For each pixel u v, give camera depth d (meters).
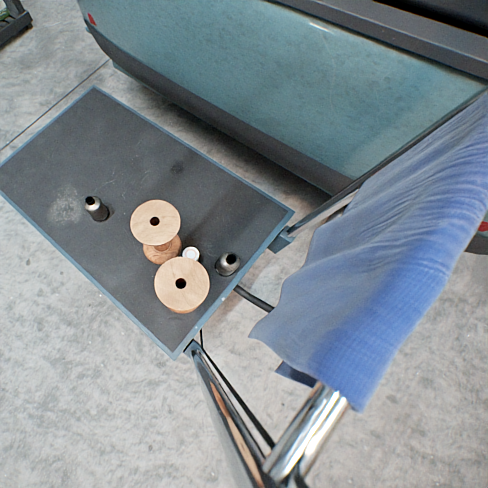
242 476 0.117
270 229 0.546
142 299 0.522
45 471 0.698
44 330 0.822
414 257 0.131
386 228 0.183
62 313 0.834
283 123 0.496
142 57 0.634
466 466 0.623
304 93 0.423
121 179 0.621
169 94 0.688
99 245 0.570
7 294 0.873
